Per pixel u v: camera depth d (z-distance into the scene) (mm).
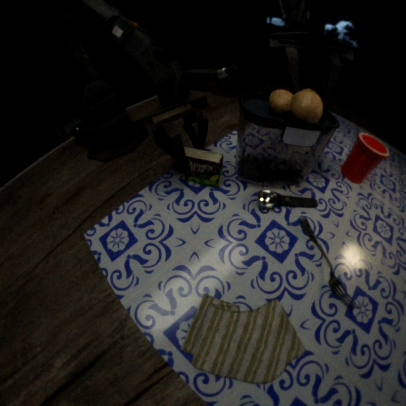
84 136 460
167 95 243
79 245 282
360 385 125
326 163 396
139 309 220
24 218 320
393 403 100
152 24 2785
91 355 172
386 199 318
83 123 480
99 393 140
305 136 215
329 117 242
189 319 212
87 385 144
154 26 2847
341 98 3267
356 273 227
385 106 1929
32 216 324
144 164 408
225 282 244
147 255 272
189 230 299
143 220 313
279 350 168
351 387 127
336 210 309
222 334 185
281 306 209
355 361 146
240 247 277
